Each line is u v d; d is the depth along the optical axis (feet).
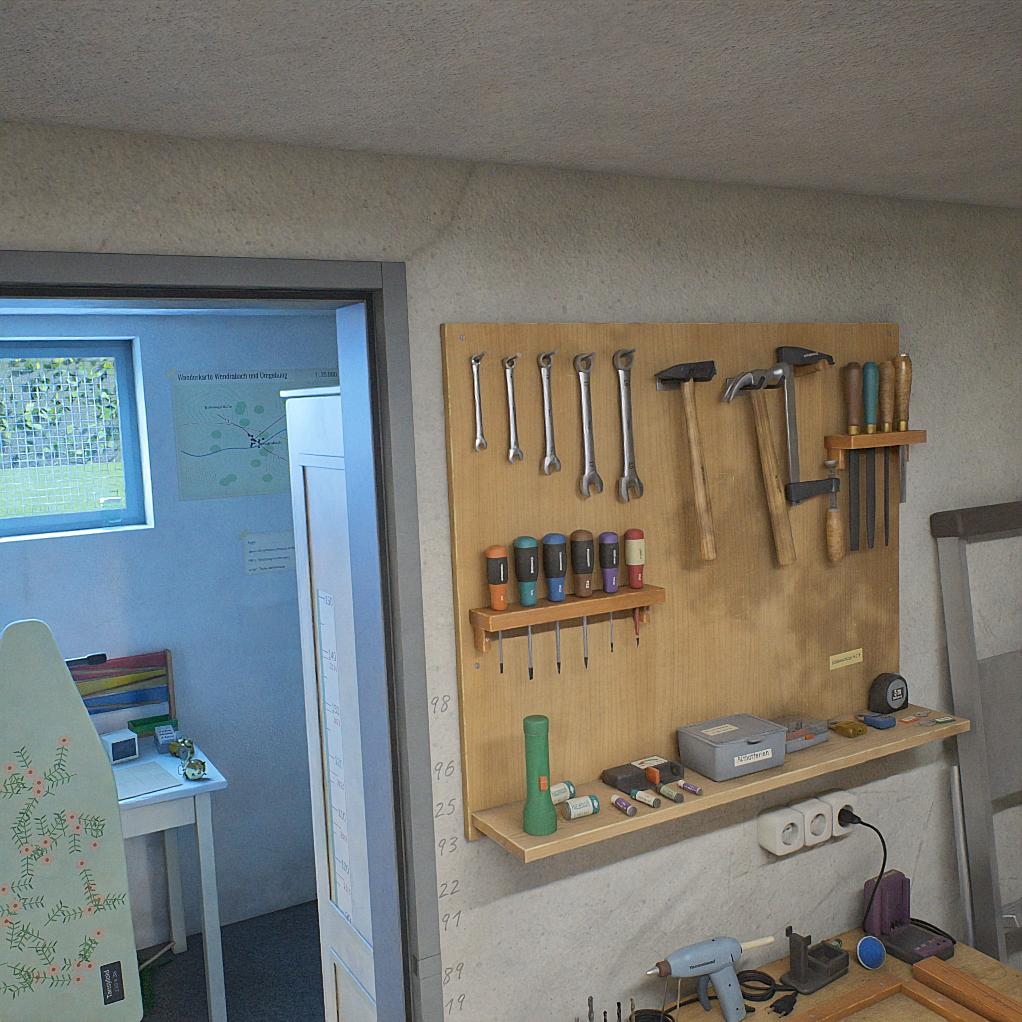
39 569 10.949
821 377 5.748
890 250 6.032
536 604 4.779
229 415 11.825
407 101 3.686
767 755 5.182
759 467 5.566
